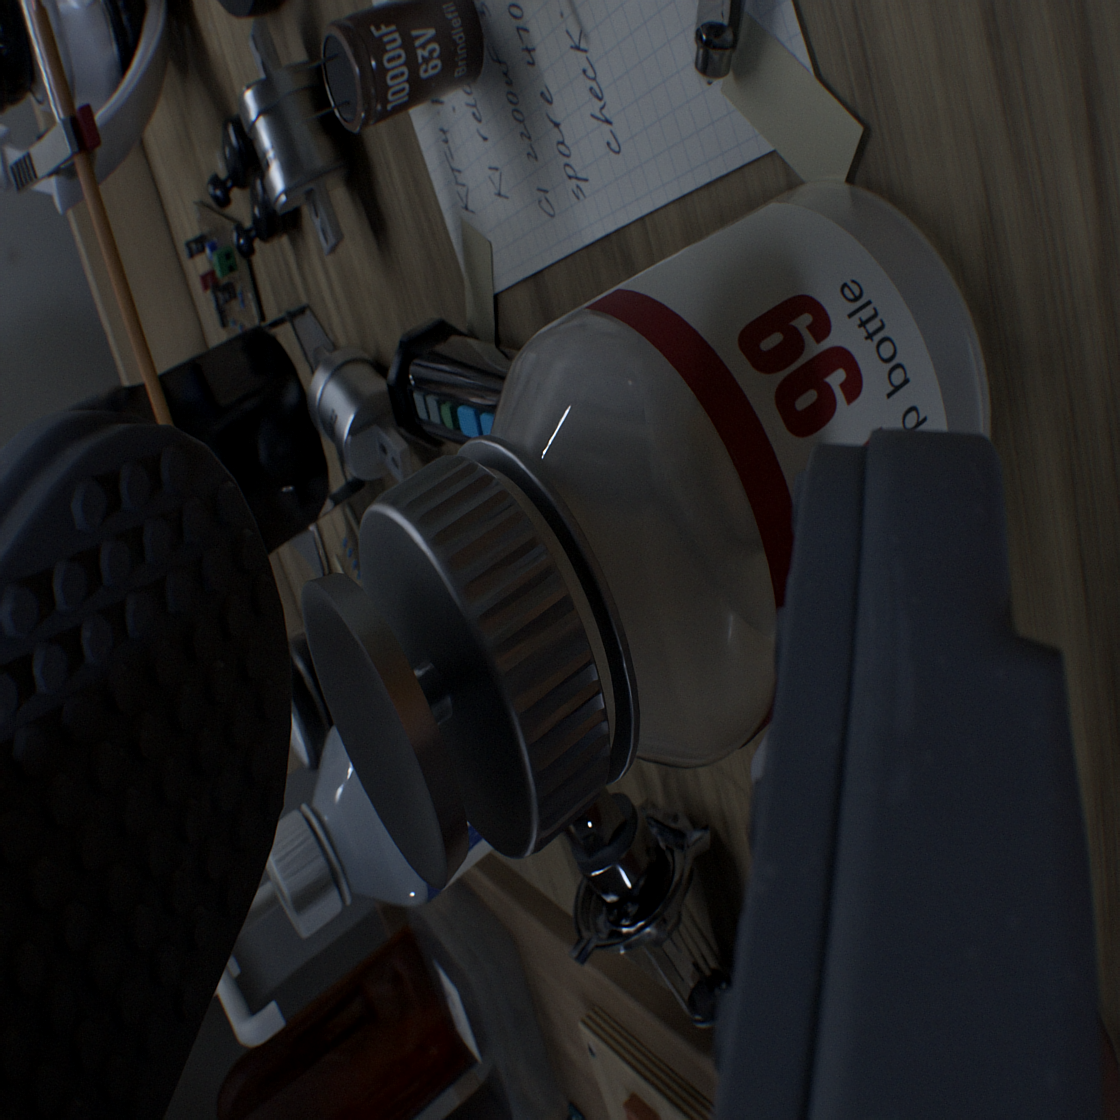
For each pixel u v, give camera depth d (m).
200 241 0.494
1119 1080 0.178
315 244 0.382
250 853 0.087
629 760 0.135
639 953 0.372
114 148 0.394
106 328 0.565
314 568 0.540
